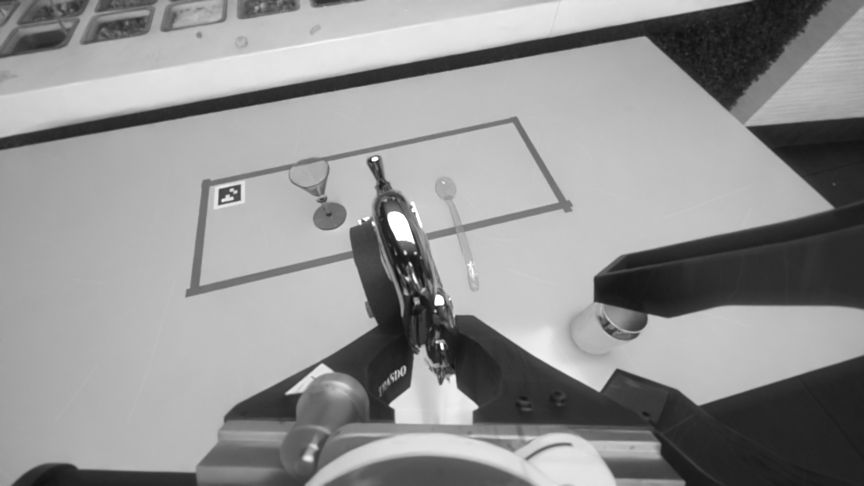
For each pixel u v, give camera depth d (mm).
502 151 734
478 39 951
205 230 648
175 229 651
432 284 114
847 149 1759
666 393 117
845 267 67
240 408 84
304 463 60
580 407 85
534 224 635
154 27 906
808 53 1343
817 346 509
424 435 53
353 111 816
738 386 484
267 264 607
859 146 1768
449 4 926
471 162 720
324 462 60
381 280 149
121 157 757
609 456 72
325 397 72
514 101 819
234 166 733
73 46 868
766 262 75
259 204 677
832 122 1656
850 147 1766
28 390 507
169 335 545
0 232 659
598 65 884
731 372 493
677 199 656
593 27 1014
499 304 556
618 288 100
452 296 566
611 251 601
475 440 53
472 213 652
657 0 994
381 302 151
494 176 698
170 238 641
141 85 824
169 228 653
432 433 53
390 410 84
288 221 654
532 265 591
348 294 573
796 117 1617
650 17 1036
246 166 732
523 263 594
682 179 681
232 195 691
